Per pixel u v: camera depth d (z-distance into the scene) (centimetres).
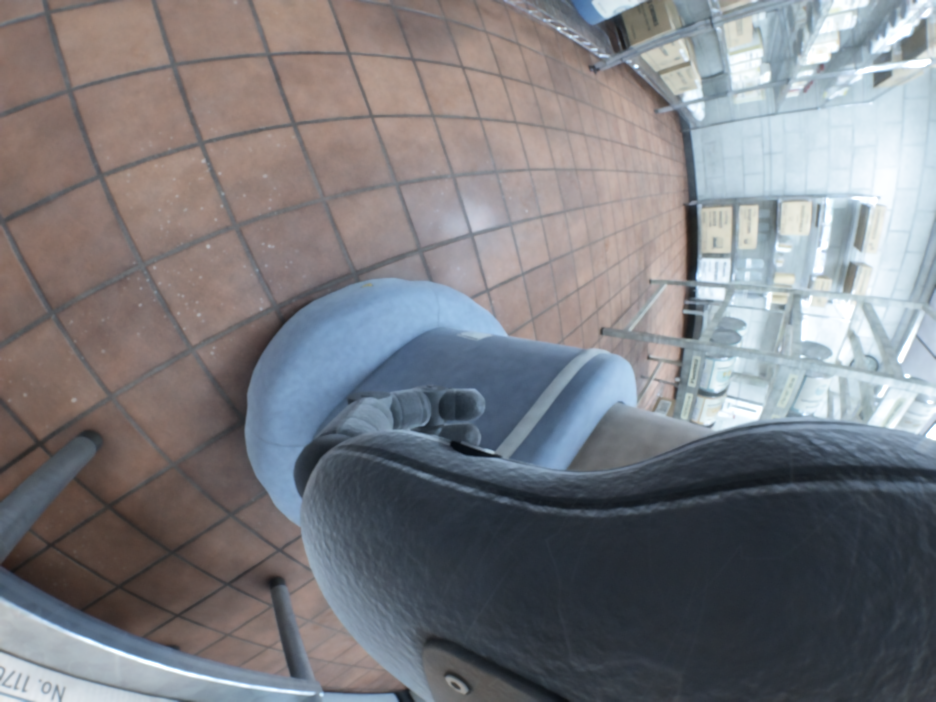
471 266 65.6
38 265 17.4
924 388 28.9
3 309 15.0
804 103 104.0
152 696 11.9
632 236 129.4
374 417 7.5
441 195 55.8
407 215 52.3
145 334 29.4
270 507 46.7
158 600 32.0
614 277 120.9
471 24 45.7
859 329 151.0
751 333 253.6
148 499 31.7
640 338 106.0
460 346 31.9
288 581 51.1
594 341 118.5
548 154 74.4
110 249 23.6
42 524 19.3
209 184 30.0
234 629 42.9
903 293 106.0
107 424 27.0
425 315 40.0
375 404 8.5
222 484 40.2
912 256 90.0
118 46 13.8
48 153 14.1
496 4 47.3
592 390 18.9
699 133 188.2
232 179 31.8
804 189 143.9
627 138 110.9
